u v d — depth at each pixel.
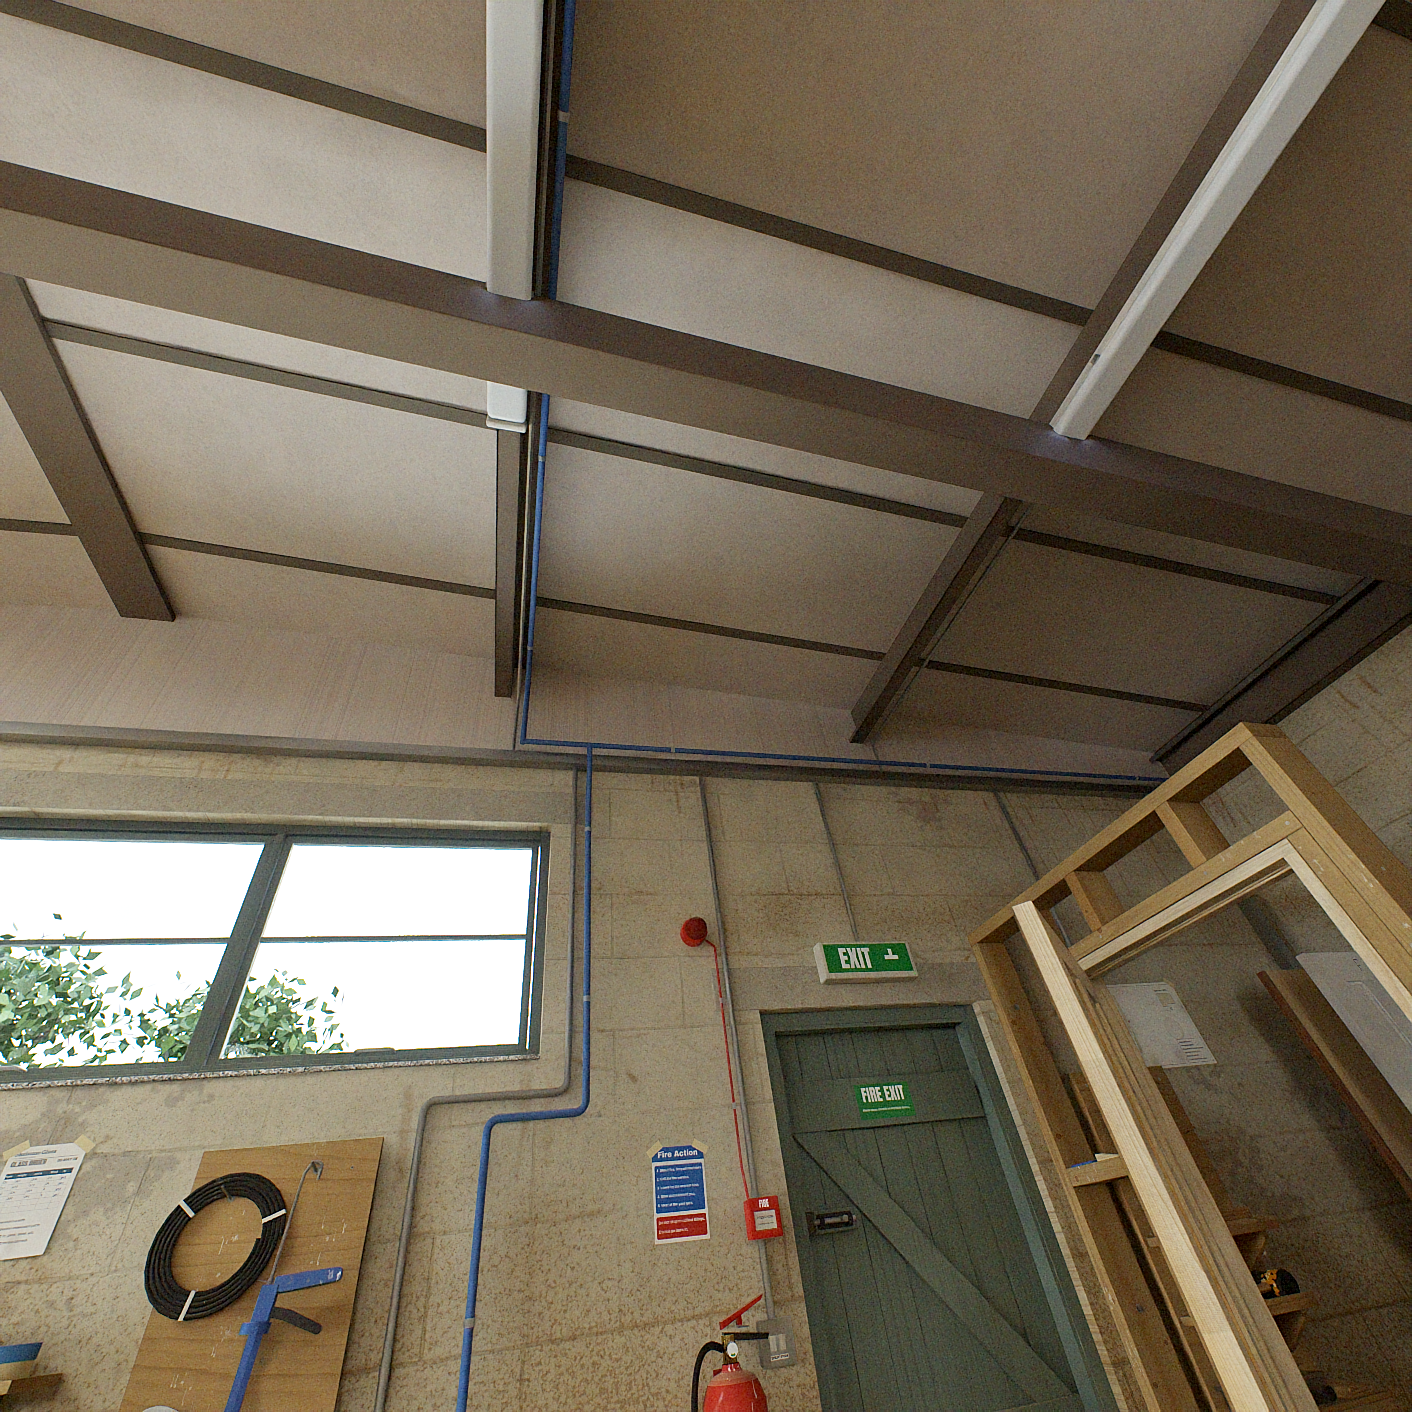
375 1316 1.487
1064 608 2.814
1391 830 2.600
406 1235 1.573
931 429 1.703
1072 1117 2.121
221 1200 1.526
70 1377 1.329
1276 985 2.459
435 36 1.482
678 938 2.255
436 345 1.507
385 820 2.299
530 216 1.505
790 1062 2.177
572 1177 1.743
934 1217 1.978
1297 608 2.864
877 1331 1.768
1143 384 2.120
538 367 1.550
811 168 1.681
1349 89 1.607
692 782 2.719
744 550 2.534
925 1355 1.758
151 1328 1.372
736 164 1.670
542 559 2.530
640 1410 1.488
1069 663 3.066
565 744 2.581
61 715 2.261
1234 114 1.567
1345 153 1.699
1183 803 1.796
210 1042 1.798
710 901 2.377
